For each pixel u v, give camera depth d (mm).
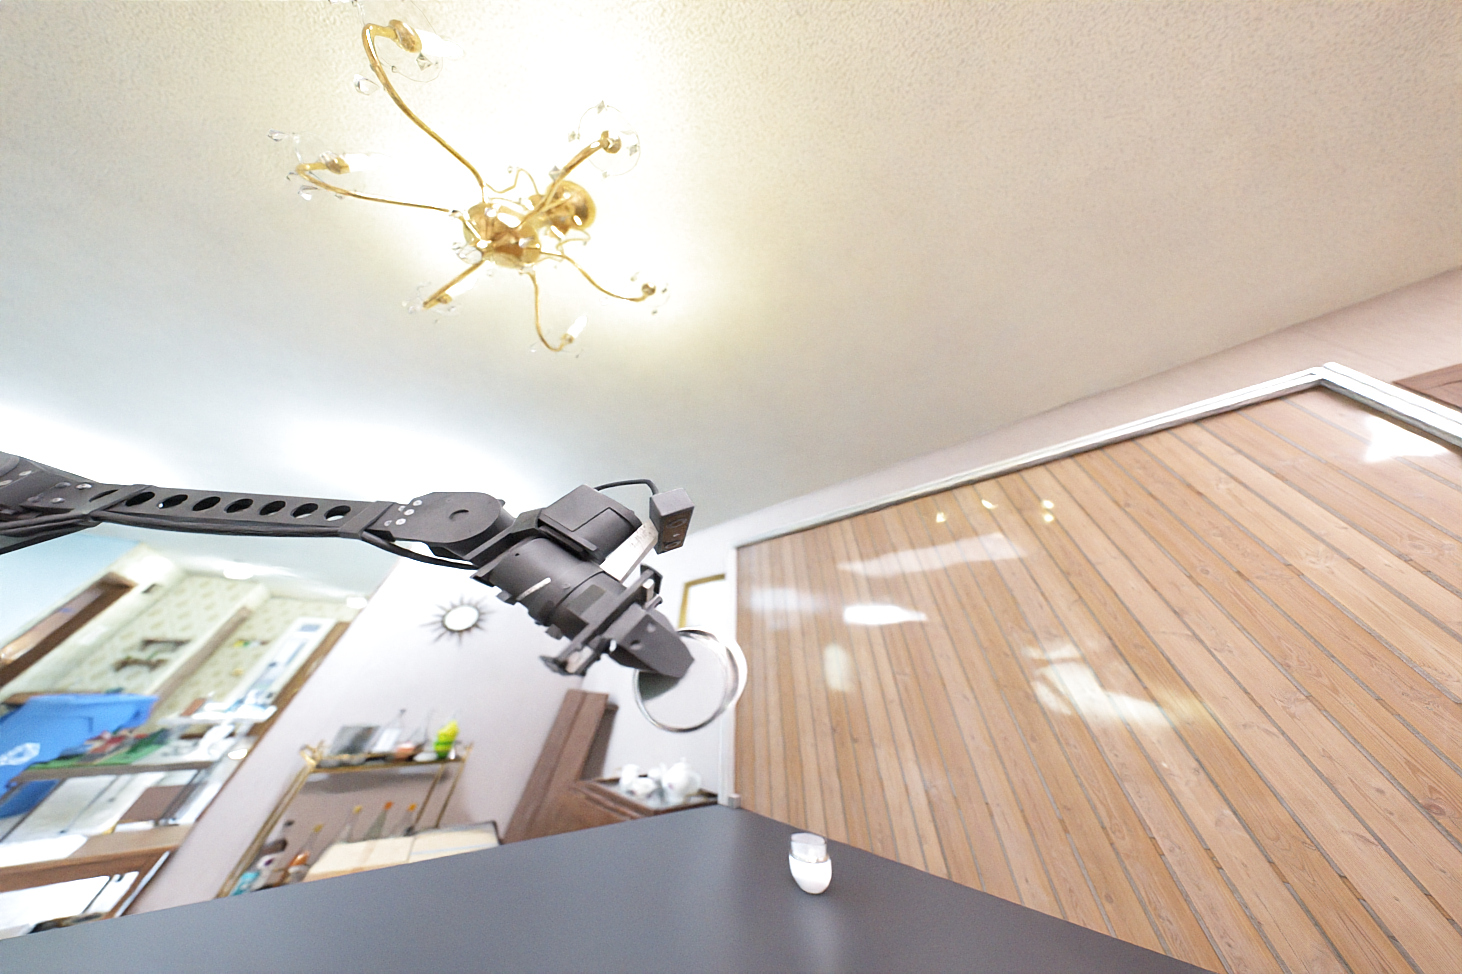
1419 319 963
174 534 3451
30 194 928
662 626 222
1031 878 582
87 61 716
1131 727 593
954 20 636
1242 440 681
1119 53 663
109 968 394
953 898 585
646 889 578
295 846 1771
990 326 1171
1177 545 666
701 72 701
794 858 612
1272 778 490
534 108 754
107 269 1101
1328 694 494
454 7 642
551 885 579
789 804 885
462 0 635
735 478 2116
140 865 1379
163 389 1586
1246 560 603
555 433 1779
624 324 1212
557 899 544
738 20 644
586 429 1741
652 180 857
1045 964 452
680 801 1427
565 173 511
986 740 704
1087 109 728
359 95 746
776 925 505
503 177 862
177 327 1286
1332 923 420
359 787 1982
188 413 1736
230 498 303
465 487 2343
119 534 3512
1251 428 681
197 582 5037
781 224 930
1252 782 498
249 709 3119
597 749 2339
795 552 1319
